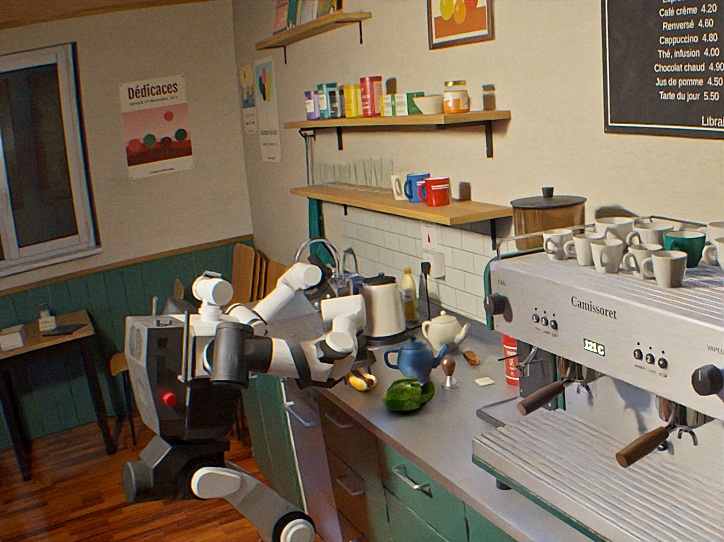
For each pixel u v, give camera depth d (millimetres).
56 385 4407
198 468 2042
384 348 2778
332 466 2665
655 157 1941
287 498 3369
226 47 4479
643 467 1638
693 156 1842
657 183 1961
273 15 3831
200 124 4542
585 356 1488
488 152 2484
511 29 2249
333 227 3767
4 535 3311
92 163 4185
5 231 4003
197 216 4718
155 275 4642
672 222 1959
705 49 1697
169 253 4651
